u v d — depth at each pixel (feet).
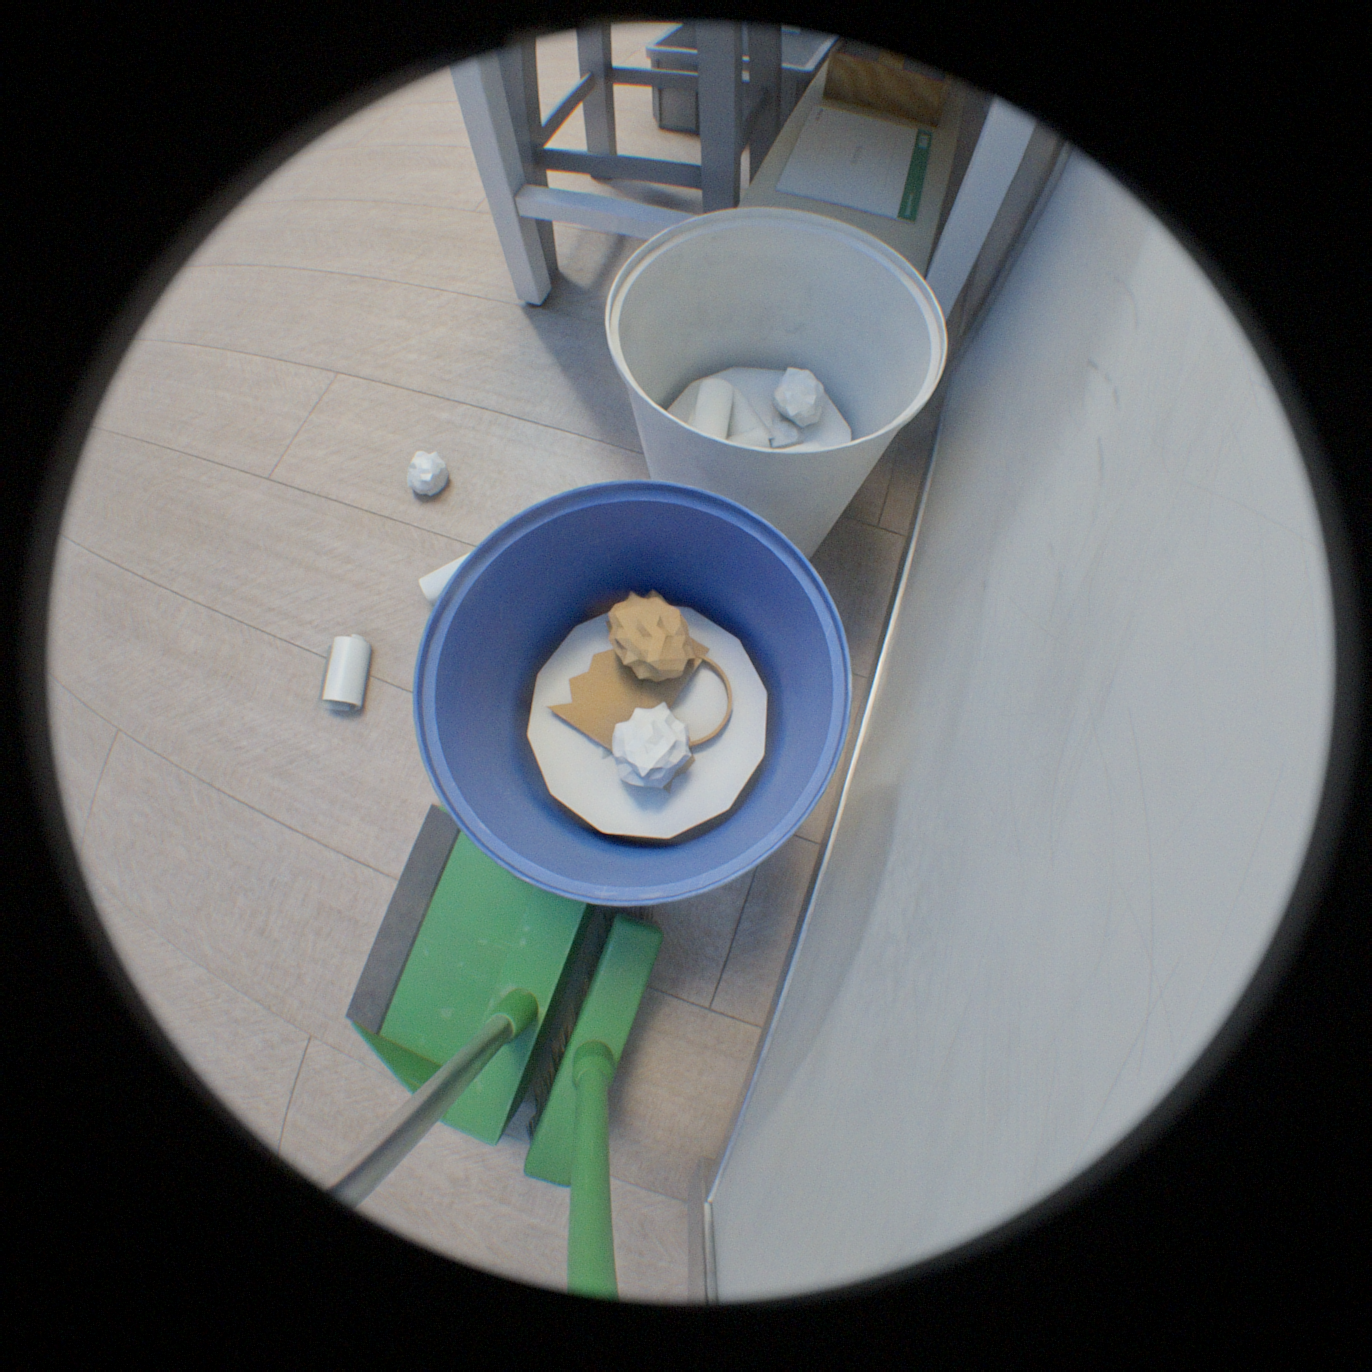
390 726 2.069
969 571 1.326
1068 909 0.590
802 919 1.675
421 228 2.838
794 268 1.642
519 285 2.504
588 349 2.560
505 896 1.895
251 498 2.351
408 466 2.384
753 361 2.003
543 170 2.199
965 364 2.060
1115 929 0.507
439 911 1.877
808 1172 0.944
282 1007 1.782
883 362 1.672
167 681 2.114
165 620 2.190
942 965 0.817
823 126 2.113
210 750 2.037
